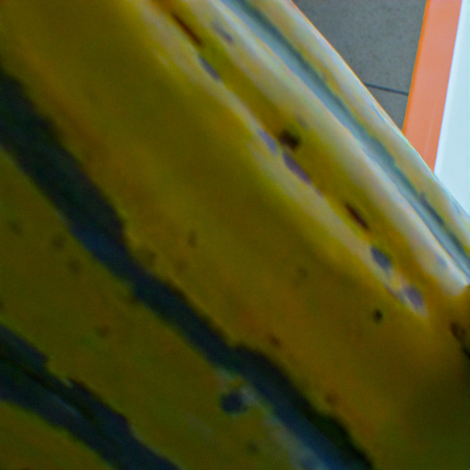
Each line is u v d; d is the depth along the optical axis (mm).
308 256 136
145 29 127
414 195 156
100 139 123
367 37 1154
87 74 123
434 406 146
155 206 126
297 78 143
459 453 149
